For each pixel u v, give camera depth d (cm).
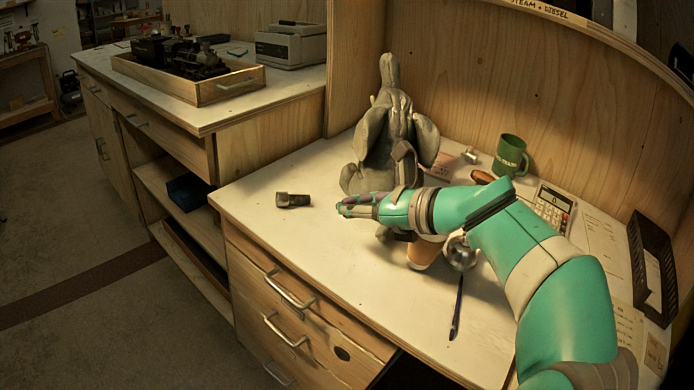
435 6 68.5
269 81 80.3
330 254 47.4
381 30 82.5
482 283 36.0
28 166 231.1
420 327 32.6
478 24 60.3
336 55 72.2
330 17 67.4
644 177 23.1
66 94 328.1
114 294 124.0
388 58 55.1
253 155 70.7
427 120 46.2
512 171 56.1
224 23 146.1
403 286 39.5
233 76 68.7
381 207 36.5
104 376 87.4
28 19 296.4
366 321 36.7
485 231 21.0
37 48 268.0
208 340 104.7
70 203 185.1
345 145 78.9
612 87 31.0
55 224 166.2
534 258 12.5
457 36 66.7
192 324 111.5
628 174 29.0
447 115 77.2
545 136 52.7
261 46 93.4
